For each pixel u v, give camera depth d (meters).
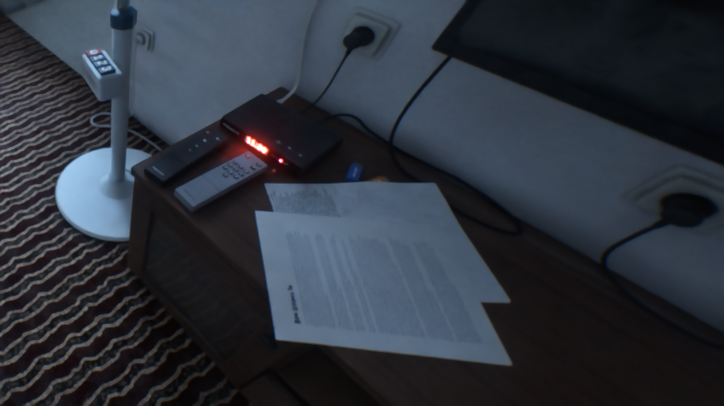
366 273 0.603
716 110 0.401
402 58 0.708
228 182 0.705
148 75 1.368
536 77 0.496
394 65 0.724
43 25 2.094
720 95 0.395
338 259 0.620
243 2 0.916
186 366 0.977
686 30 0.392
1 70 1.834
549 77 0.487
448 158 0.728
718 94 0.395
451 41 0.548
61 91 1.717
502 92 0.619
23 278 1.144
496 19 0.499
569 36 0.457
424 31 0.662
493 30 0.507
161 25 1.185
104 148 1.481
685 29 0.392
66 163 1.437
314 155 0.721
